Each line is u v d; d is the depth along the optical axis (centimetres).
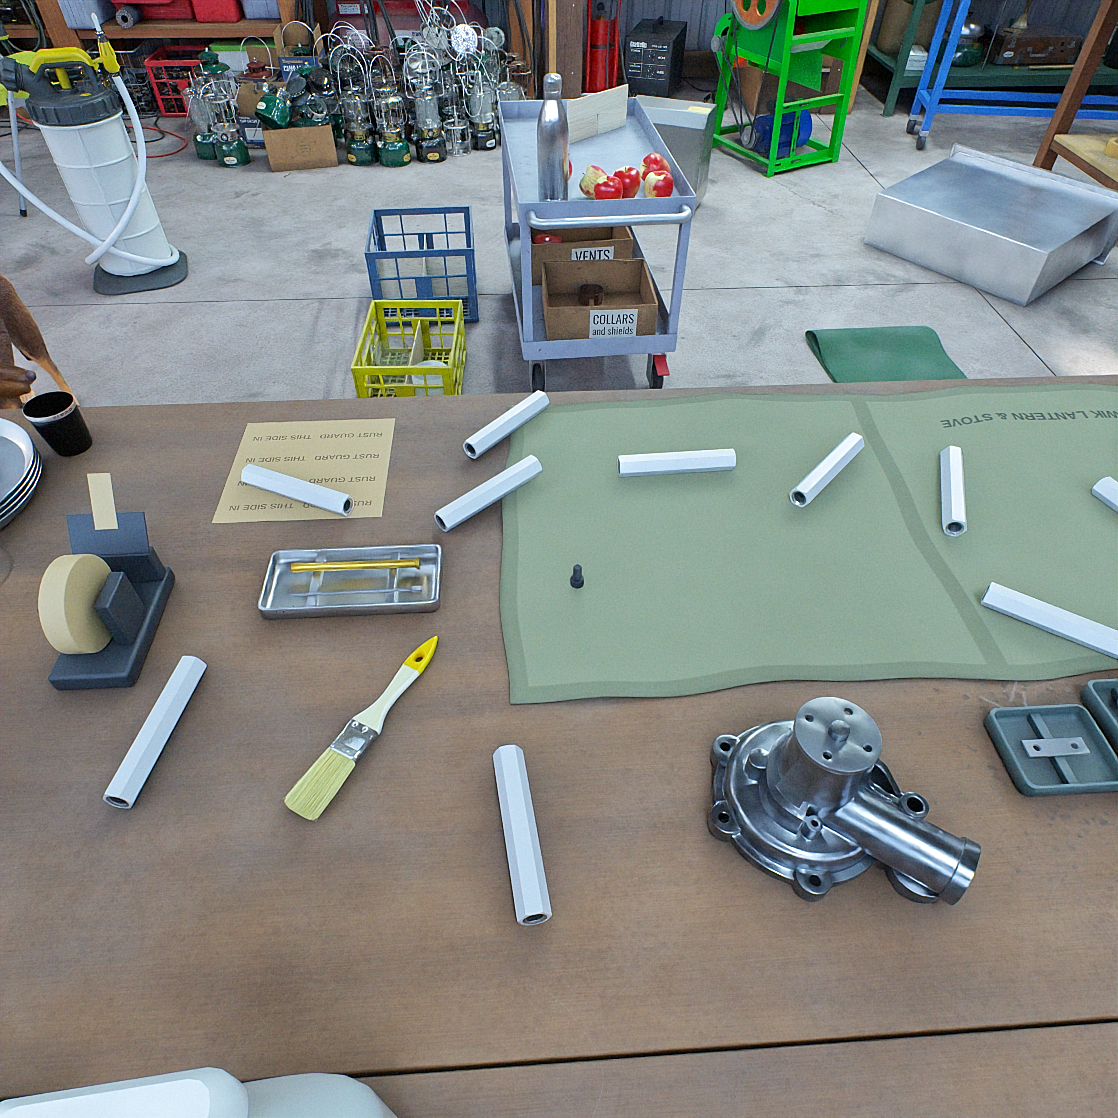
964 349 263.6
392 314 276.7
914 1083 44.8
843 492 80.8
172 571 70.9
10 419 89.0
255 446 85.7
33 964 49.0
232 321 273.9
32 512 78.1
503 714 61.9
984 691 63.7
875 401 92.2
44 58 243.5
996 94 398.5
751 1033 46.5
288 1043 46.0
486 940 50.1
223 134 366.2
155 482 81.4
